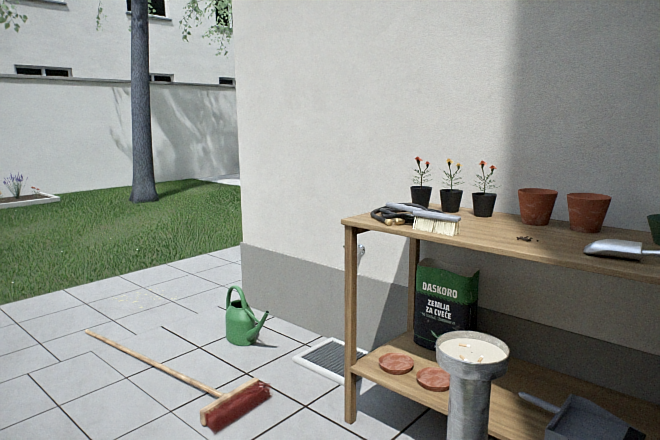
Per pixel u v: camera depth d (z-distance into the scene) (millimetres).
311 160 2564
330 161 2474
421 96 2062
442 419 1969
